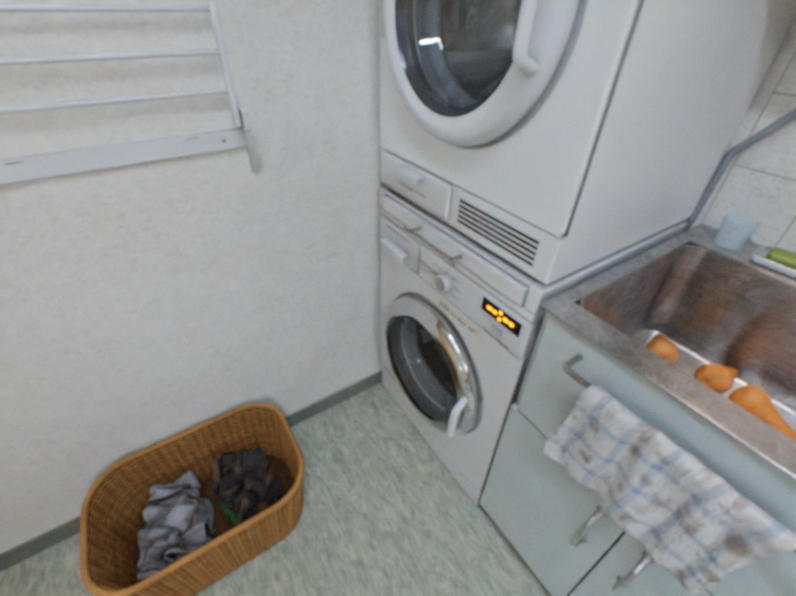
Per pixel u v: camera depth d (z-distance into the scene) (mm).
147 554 1046
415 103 801
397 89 911
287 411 1458
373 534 1209
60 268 818
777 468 474
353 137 1030
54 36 643
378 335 1523
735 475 519
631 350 615
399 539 1198
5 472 981
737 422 512
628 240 822
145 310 963
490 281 830
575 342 677
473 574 1127
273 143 925
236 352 1185
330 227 1138
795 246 839
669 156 724
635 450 577
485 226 807
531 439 869
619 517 635
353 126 1014
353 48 913
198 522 1109
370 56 945
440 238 935
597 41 512
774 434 498
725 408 529
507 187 722
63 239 794
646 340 1002
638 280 842
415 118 818
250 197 962
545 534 941
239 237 1000
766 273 804
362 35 909
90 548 965
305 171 1005
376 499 1293
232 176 912
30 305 822
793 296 778
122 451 1143
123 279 898
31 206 739
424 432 1434
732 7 583
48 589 1087
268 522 1061
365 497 1298
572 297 724
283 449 1334
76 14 643
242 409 1276
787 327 800
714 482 495
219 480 1192
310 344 1342
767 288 809
